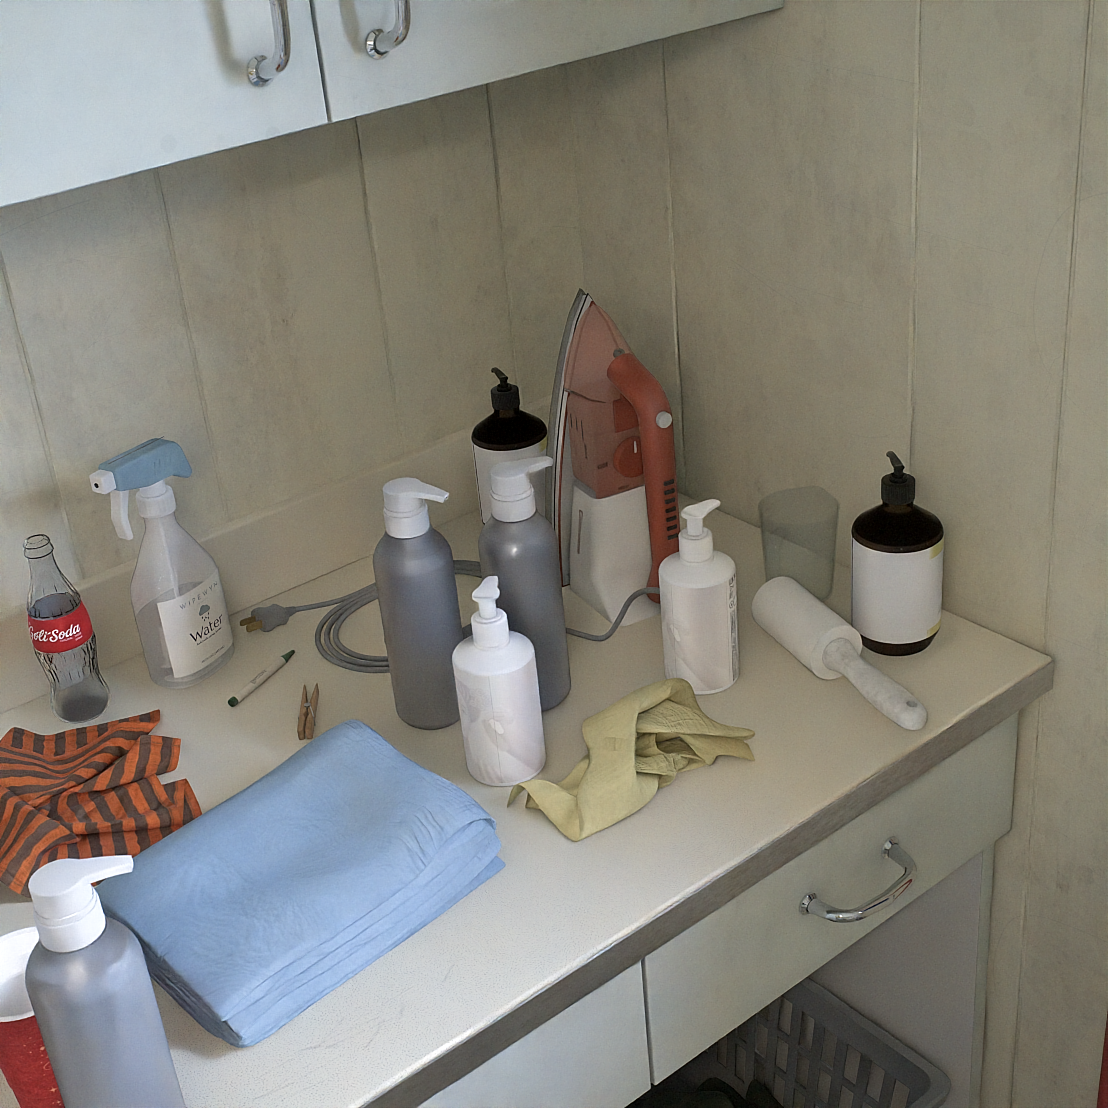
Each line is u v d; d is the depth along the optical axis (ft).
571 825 3.977
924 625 4.477
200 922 3.613
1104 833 4.601
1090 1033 4.956
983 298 4.243
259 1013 3.395
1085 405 4.108
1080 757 4.568
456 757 4.295
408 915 3.655
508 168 5.246
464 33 3.744
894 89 4.224
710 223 4.984
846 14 4.260
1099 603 4.308
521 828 4.003
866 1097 5.701
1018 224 4.068
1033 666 4.445
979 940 5.076
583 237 5.524
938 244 4.297
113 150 3.299
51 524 4.627
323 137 4.776
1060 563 4.365
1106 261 3.902
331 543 5.231
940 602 4.508
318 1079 3.326
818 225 4.622
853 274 4.583
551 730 4.368
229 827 3.867
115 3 3.202
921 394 4.543
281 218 4.775
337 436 5.163
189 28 3.317
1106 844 4.611
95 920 2.864
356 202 4.922
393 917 3.623
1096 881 4.697
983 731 4.360
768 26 4.495
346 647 4.816
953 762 4.490
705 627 4.342
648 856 3.867
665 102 4.958
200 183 4.573
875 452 4.775
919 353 4.493
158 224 4.533
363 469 5.265
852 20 4.251
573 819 3.986
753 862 3.868
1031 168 3.976
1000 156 4.036
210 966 3.492
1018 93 3.926
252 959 3.486
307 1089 3.305
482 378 5.466
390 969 3.597
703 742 4.126
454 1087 3.573
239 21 3.381
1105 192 3.835
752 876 3.885
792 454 5.074
